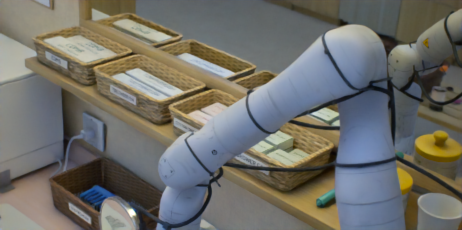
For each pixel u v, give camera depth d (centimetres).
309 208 131.0
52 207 190.1
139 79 167.2
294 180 134.4
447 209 122.7
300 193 135.2
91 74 169.3
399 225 104.7
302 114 111.2
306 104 103.5
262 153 135.2
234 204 169.5
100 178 198.3
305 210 130.3
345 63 98.8
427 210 123.3
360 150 105.1
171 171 115.1
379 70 103.3
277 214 160.4
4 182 196.3
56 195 186.1
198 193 122.4
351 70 98.8
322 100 102.3
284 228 160.1
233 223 171.6
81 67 168.3
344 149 107.0
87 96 167.8
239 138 110.8
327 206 131.9
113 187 196.6
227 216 172.4
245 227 169.0
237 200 168.3
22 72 190.1
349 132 107.1
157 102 152.2
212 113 153.2
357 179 103.7
